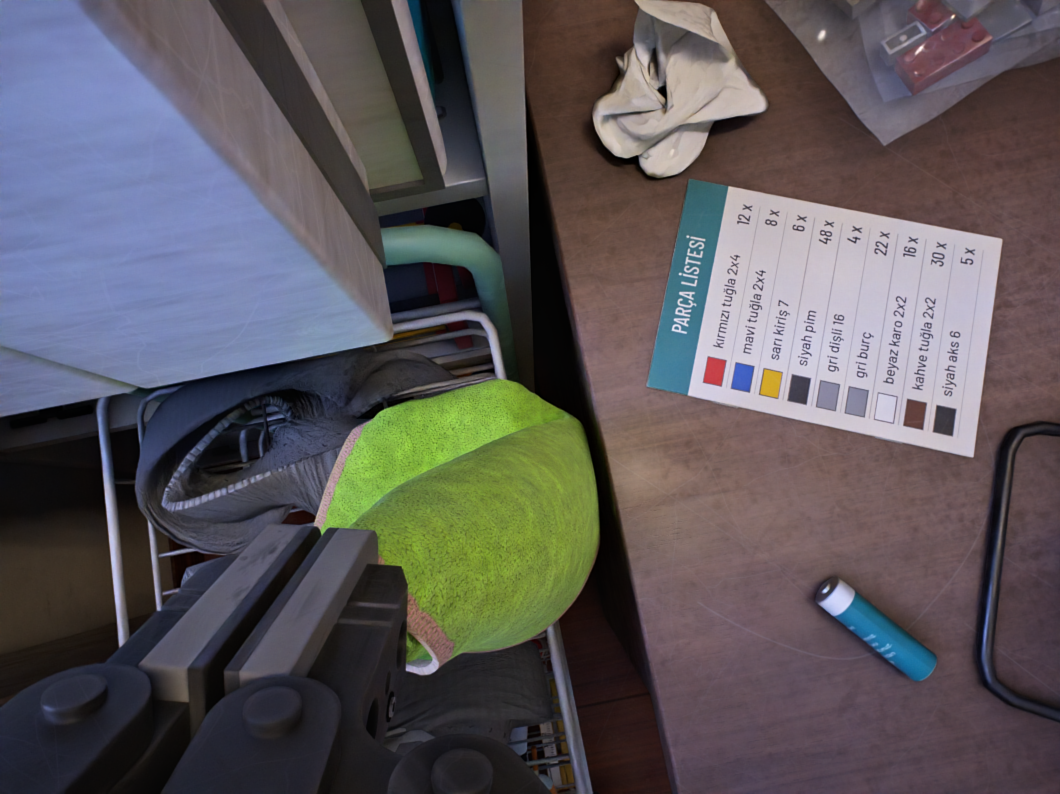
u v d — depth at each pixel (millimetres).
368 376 374
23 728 63
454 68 325
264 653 76
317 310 139
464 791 56
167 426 365
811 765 302
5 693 317
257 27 99
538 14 361
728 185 344
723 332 332
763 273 336
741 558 316
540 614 245
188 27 75
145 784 67
